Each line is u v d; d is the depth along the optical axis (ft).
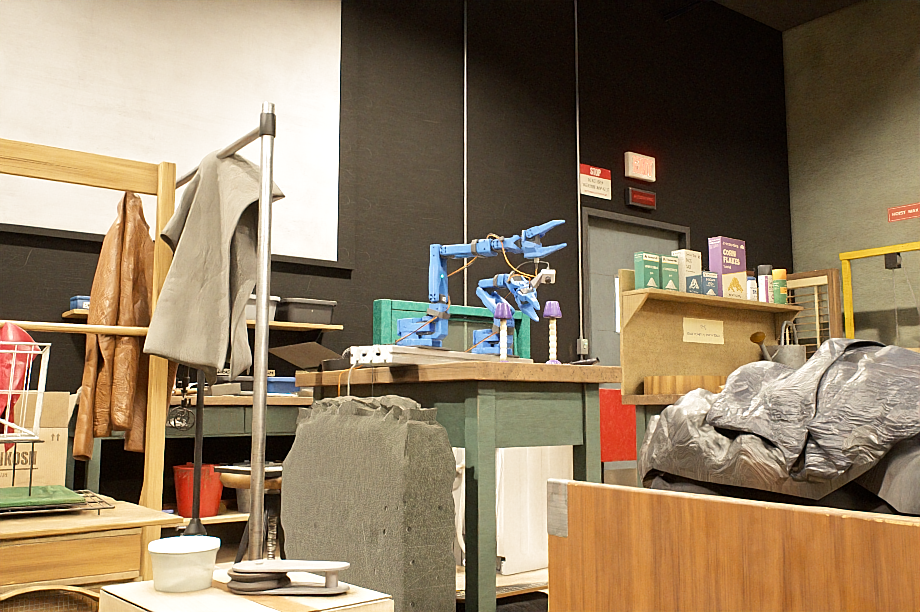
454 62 19.519
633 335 11.917
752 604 3.513
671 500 3.886
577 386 6.730
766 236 26.294
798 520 3.375
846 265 24.048
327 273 17.011
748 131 26.270
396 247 18.062
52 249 14.009
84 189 14.308
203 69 15.775
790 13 26.654
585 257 21.450
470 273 19.190
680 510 3.841
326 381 7.698
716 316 13.084
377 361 6.313
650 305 12.194
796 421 3.994
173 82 15.409
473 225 19.380
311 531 6.491
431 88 19.046
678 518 3.847
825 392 3.953
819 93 26.717
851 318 23.881
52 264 13.987
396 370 6.751
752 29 26.947
